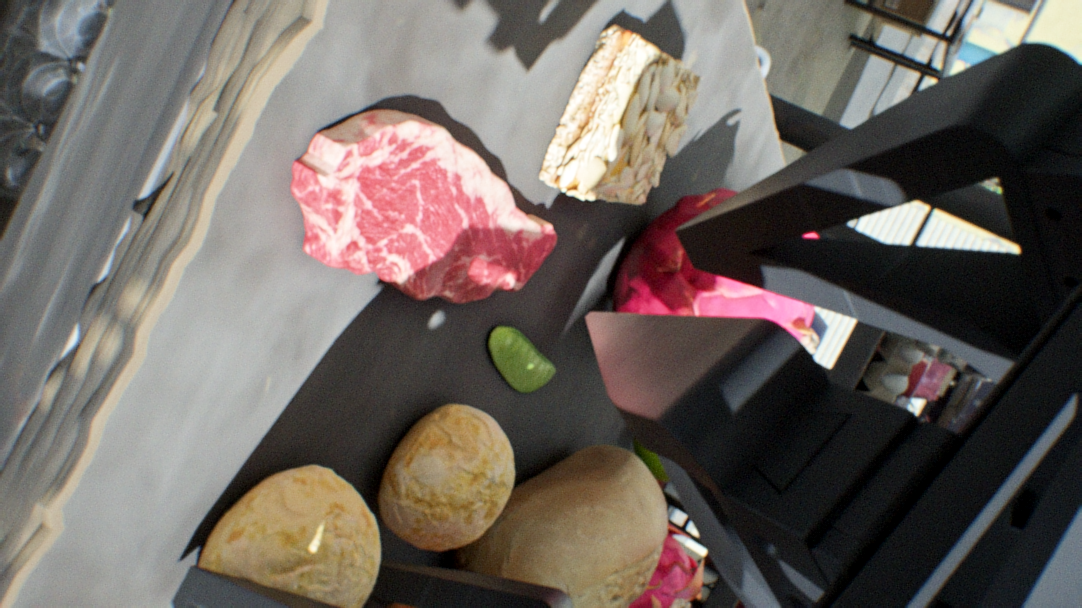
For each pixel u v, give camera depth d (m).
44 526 0.186
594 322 0.170
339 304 0.240
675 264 0.394
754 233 0.169
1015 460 0.089
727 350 0.110
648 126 0.337
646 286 0.405
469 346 0.330
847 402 0.104
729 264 0.182
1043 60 0.124
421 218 0.236
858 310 0.164
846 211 0.148
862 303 0.162
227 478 0.233
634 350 0.137
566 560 0.404
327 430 0.267
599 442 0.593
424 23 0.214
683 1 0.352
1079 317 0.099
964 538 0.086
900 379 1.404
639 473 0.463
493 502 0.308
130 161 0.188
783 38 3.744
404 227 0.230
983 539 0.088
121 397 0.185
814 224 0.156
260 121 0.182
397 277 0.241
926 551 0.087
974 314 0.147
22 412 0.190
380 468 0.312
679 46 0.372
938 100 0.134
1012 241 1.062
